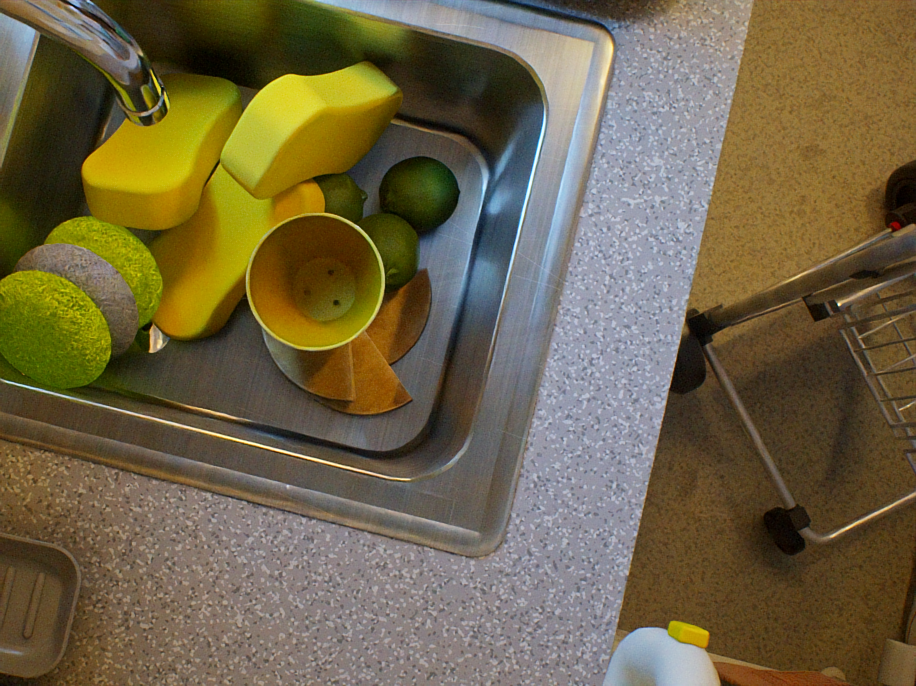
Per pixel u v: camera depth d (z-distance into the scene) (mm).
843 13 1757
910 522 1670
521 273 789
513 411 777
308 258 866
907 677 1452
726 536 1664
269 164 770
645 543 1662
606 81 804
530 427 779
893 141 1735
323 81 813
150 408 875
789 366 1694
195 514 770
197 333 896
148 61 537
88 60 503
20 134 815
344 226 813
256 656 760
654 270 793
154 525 769
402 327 930
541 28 809
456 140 976
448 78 876
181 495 772
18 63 802
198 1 852
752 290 1706
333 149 844
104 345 813
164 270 898
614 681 559
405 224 900
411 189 906
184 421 821
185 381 951
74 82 893
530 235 792
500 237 863
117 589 764
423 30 811
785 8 1757
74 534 768
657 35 812
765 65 1746
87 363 812
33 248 892
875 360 1696
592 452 778
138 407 850
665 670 485
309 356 870
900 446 1682
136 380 950
